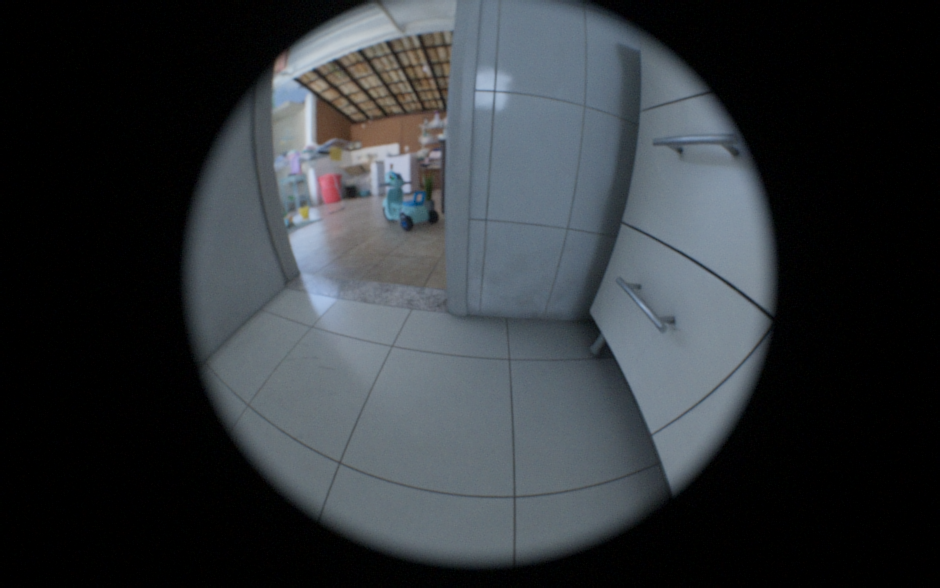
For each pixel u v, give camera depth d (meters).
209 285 0.254
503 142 0.349
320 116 2.530
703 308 0.138
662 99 0.149
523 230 0.444
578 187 0.382
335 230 1.398
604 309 0.369
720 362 0.100
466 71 0.263
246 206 0.369
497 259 0.486
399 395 0.334
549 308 0.554
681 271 0.179
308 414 0.243
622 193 0.373
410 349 0.448
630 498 0.133
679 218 0.179
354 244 1.094
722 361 0.098
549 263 0.482
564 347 0.473
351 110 3.195
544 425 0.292
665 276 0.209
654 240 0.233
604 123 0.298
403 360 0.414
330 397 0.292
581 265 0.478
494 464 0.229
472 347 0.470
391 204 1.479
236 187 0.309
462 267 0.492
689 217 0.161
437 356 0.436
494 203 0.417
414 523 0.129
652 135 0.198
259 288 0.465
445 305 0.615
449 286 0.528
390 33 1.146
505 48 0.234
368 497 0.150
